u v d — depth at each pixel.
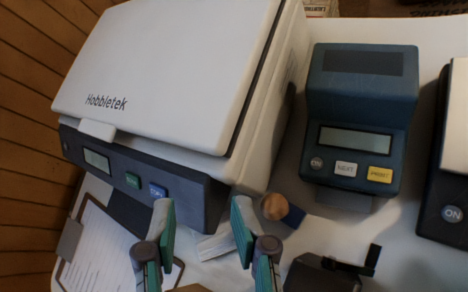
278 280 0.106
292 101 0.339
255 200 0.331
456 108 0.218
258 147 0.268
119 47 0.355
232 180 0.234
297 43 0.314
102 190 0.486
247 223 0.134
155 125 0.250
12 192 0.707
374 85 0.218
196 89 0.240
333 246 0.266
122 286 0.377
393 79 0.211
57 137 0.822
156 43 0.306
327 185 0.276
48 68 0.745
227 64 0.233
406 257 0.226
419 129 0.261
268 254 0.113
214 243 0.326
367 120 0.243
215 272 0.320
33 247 0.789
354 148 0.252
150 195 0.282
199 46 0.262
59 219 0.872
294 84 0.333
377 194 0.245
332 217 0.279
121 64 0.331
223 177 0.226
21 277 0.764
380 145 0.238
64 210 0.887
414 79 0.201
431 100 0.263
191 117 0.230
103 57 0.372
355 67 0.234
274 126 0.296
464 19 0.274
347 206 0.264
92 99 0.337
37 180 0.777
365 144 0.246
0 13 0.599
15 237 0.732
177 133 0.231
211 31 0.262
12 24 0.625
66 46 0.777
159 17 0.331
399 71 0.211
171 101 0.251
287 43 0.283
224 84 0.226
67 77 0.425
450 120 0.217
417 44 0.292
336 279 0.165
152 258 0.107
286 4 0.265
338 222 0.273
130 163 0.296
